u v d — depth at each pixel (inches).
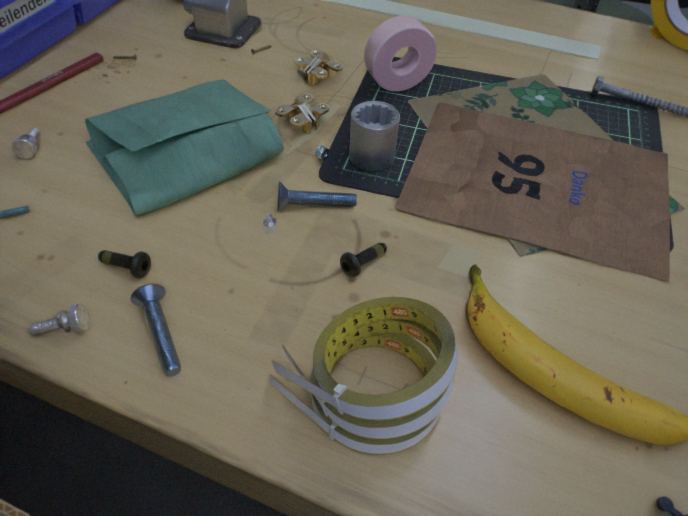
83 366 15.64
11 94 23.42
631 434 14.37
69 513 45.28
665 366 16.29
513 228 19.28
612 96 24.69
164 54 25.73
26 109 22.82
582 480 14.13
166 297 17.21
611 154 21.98
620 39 28.03
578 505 13.74
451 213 19.71
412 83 24.26
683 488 14.09
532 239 19.03
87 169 20.70
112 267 17.87
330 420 14.33
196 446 14.36
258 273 17.92
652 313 17.47
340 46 26.70
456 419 15.04
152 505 45.89
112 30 26.89
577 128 23.05
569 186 20.74
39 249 18.23
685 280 18.36
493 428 14.92
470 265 18.44
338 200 19.61
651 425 14.17
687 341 16.87
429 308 14.55
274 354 16.09
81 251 18.24
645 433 14.24
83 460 47.98
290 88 24.39
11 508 10.23
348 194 19.74
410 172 20.97
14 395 51.48
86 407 15.66
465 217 19.60
